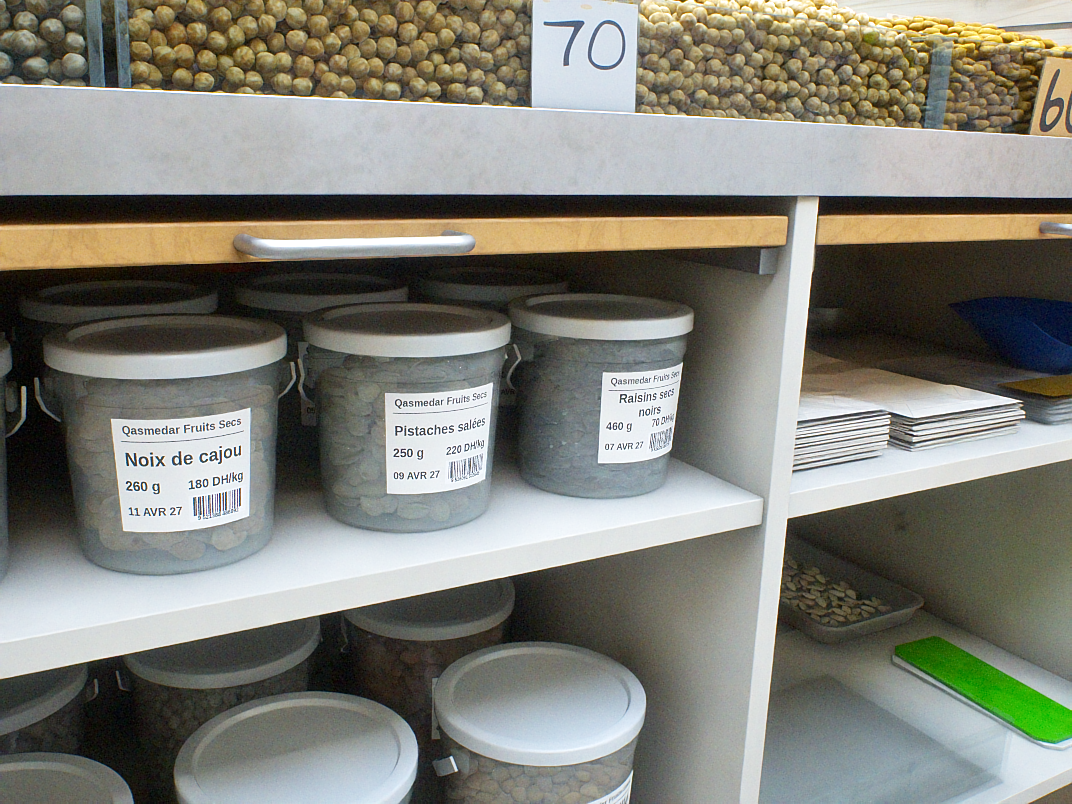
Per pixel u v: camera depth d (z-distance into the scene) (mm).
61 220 433
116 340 527
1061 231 720
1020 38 746
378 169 472
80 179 410
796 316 630
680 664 755
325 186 462
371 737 672
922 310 1229
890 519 1302
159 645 479
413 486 570
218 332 556
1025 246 1104
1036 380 914
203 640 791
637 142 540
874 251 1283
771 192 594
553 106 515
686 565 737
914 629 1217
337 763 643
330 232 473
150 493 498
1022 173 703
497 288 733
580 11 512
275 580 514
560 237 535
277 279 751
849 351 1141
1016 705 1039
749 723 696
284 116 445
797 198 609
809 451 712
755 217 599
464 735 676
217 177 437
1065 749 978
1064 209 814
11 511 591
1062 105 710
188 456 498
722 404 686
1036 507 1122
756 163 583
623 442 635
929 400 824
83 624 461
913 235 670
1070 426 858
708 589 718
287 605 507
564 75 515
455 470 578
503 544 570
